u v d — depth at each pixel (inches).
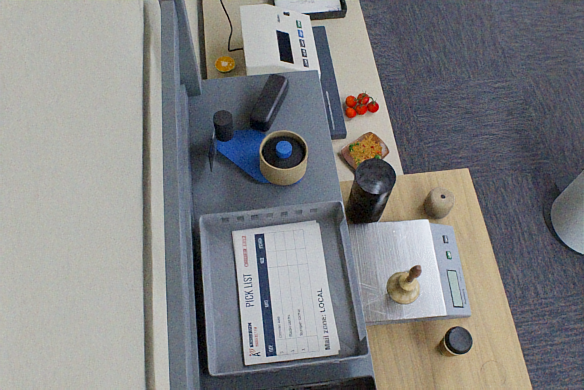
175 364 22.08
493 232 96.44
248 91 40.11
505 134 106.07
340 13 77.50
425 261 53.02
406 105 108.61
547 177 101.86
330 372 31.17
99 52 20.79
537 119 107.94
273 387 28.89
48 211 13.94
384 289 51.65
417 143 104.59
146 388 22.62
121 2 25.78
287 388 29.05
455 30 118.25
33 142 13.38
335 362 30.75
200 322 32.32
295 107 39.55
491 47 116.31
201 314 32.54
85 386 15.15
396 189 59.86
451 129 106.27
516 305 90.39
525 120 107.74
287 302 32.67
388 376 50.78
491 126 106.85
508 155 103.88
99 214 18.67
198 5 84.09
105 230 19.22
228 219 35.41
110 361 17.92
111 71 22.52
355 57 75.34
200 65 75.84
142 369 22.34
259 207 35.86
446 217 58.45
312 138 38.38
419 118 107.26
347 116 70.09
